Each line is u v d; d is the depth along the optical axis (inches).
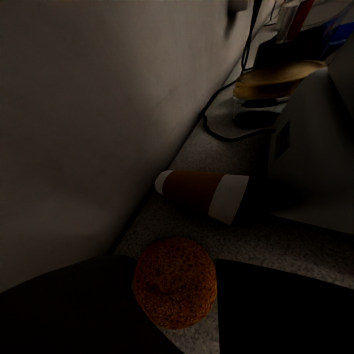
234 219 3.30
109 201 4.79
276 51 7.13
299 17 6.10
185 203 4.43
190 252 3.78
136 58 3.98
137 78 4.24
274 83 5.52
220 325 2.20
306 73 5.43
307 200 2.59
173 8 4.73
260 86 5.82
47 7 2.16
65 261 3.91
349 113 2.48
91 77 3.05
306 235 4.14
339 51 3.32
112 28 3.13
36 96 2.36
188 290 3.06
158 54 4.75
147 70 4.52
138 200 6.58
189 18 5.78
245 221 3.27
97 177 4.02
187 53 6.52
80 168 3.47
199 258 3.67
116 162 4.52
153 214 6.03
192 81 8.02
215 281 3.51
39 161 2.67
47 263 3.44
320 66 5.58
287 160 3.76
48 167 2.83
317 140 2.80
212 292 3.24
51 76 2.45
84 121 3.20
